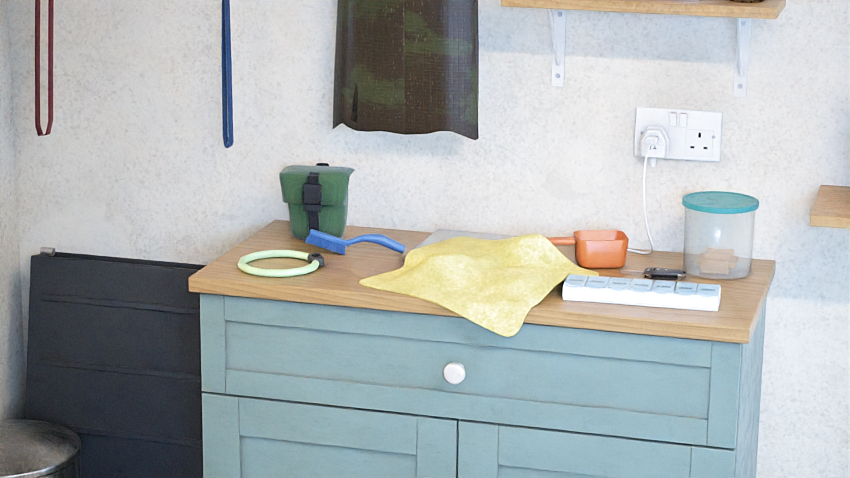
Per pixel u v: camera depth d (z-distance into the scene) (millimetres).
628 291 2868
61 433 3216
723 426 2826
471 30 3134
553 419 2899
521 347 2884
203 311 3018
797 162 3111
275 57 3317
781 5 2972
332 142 3327
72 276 3426
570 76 3180
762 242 3160
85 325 3427
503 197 3265
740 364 2816
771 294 3178
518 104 3217
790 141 3105
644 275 3020
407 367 2952
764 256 3165
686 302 2852
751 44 3084
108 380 3423
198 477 3391
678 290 2857
